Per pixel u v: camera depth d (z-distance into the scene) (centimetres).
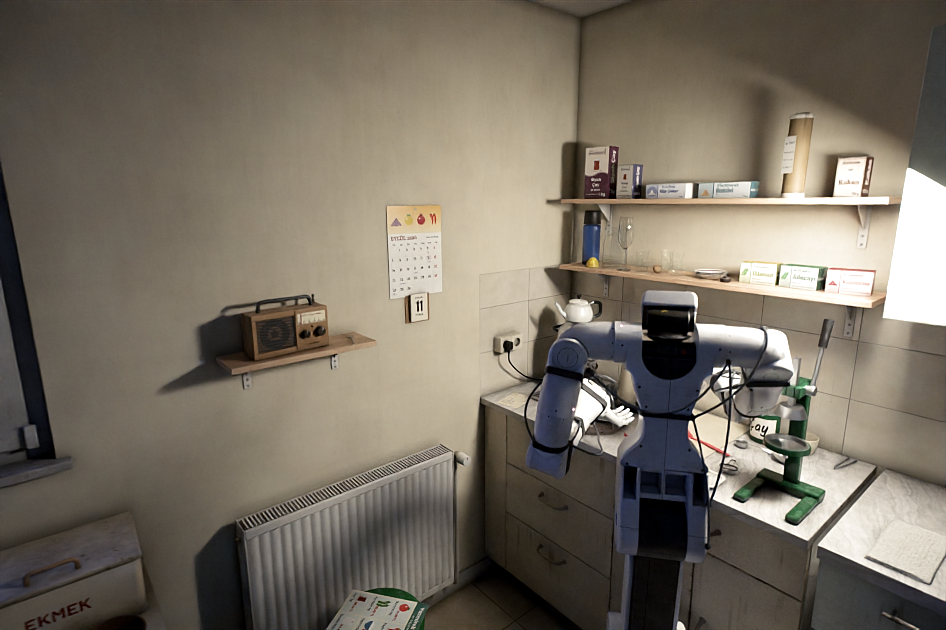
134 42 135.6
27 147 125.9
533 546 223.8
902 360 165.1
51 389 135.9
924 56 151.9
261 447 173.5
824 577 136.6
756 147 188.5
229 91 151.1
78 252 134.9
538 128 231.1
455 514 223.5
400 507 198.9
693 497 126.6
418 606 175.4
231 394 164.6
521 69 219.6
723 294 204.7
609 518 190.0
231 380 164.0
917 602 120.6
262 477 175.4
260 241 162.9
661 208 219.5
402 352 203.5
